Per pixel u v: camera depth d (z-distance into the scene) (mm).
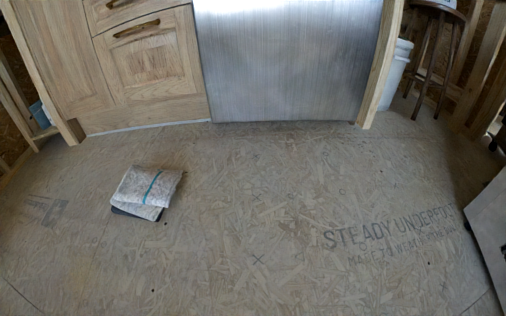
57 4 209
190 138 602
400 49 524
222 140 585
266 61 446
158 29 381
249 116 572
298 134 601
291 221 361
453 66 613
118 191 349
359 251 297
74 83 430
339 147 545
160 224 353
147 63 448
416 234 301
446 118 765
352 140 574
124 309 205
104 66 421
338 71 464
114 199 355
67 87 431
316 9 343
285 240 329
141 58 433
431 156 502
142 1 315
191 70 484
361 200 389
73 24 283
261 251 314
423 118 743
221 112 556
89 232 314
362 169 467
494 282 128
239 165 493
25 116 564
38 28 229
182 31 397
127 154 549
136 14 333
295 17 361
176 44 428
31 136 554
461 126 596
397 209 359
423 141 575
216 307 235
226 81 483
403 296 212
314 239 327
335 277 266
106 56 399
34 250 226
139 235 328
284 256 305
